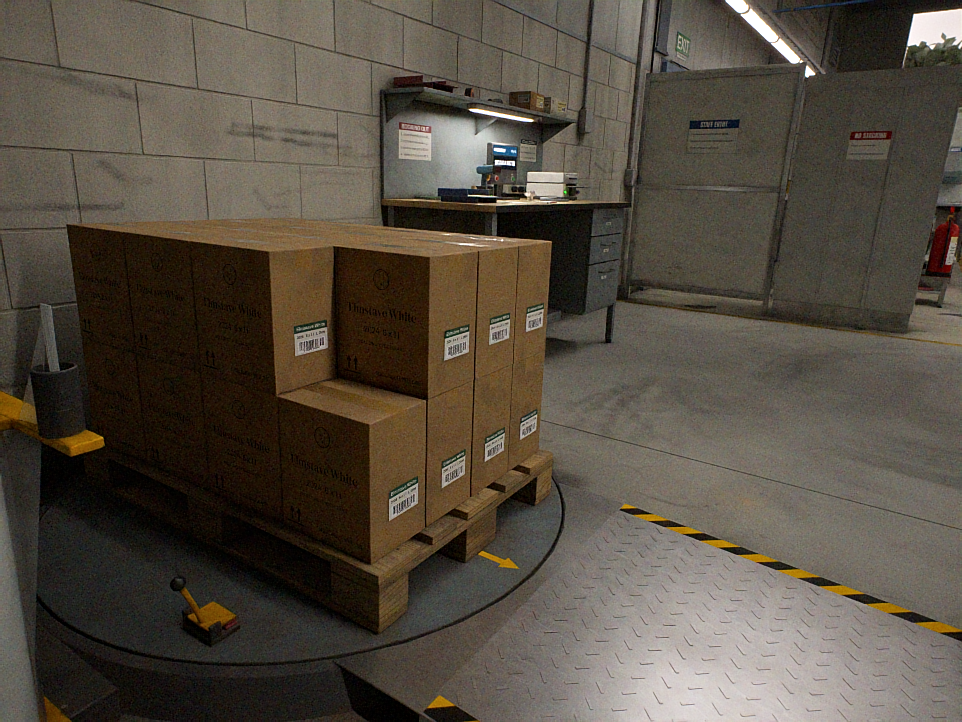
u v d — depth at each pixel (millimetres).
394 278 1437
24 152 1928
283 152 2672
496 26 3741
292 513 1501
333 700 1282
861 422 2992
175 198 2326
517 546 1736
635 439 2694
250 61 2480
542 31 4159
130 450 1863
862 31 14097
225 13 2367
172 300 1597
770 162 5179
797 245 5192
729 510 2130
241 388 1514
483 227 3987
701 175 5488
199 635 1356
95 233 1730
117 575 1564
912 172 4694
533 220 3933
